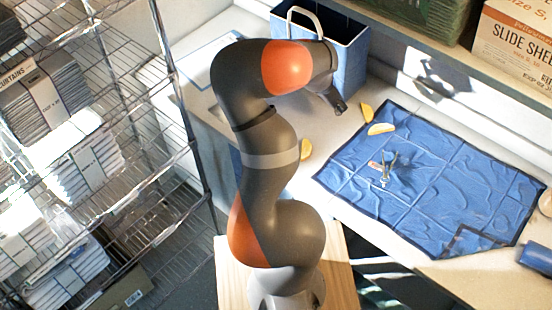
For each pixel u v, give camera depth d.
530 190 1.668
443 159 1.782
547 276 1.473
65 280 1.796
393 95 1.993
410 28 1.431
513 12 1.194
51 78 1.393
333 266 1.618
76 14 1.851
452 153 1.795
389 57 1.967
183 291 2.511
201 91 2.087
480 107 1.788
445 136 1.843
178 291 2.512
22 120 1.394
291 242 1.219
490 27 1.253
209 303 2.461
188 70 2.169
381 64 1.995
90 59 2.012
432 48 1.380
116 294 2.146
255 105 1.166
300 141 1.887
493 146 1.800
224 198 2.501
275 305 1.401
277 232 1.218
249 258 1.249
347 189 1.739
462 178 1.726
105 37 2.011
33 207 1.569
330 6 1.565
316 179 1.774
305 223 1.235
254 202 1.203
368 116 1.913
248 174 1.200
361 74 1.972
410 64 1.910
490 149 1.793
